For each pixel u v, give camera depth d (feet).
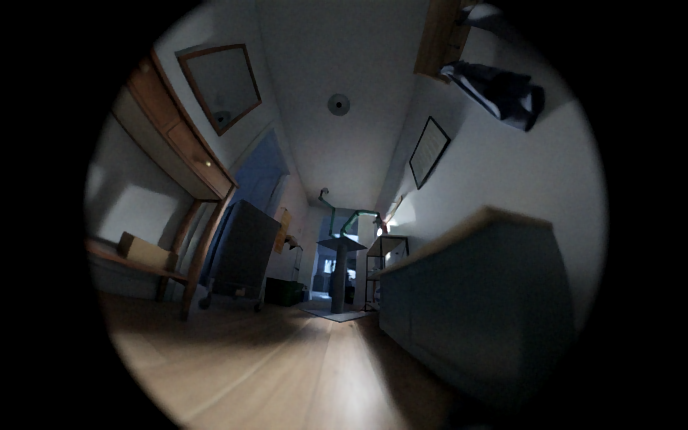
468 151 1.941
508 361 0.291
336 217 11.448
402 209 5.345
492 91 0.938
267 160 7.607
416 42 2.269
